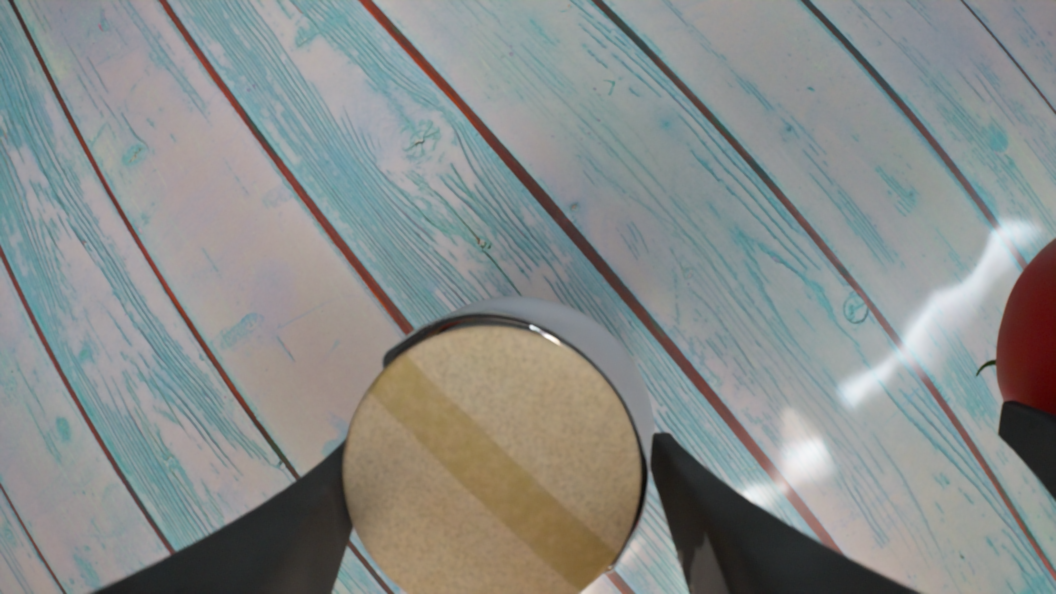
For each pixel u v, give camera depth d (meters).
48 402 0.322
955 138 0.305
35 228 0.333
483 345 0.103
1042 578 0.279
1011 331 0.125
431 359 0.103
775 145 0.311
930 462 0.291
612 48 0.320
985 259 0.298
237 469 0.312
